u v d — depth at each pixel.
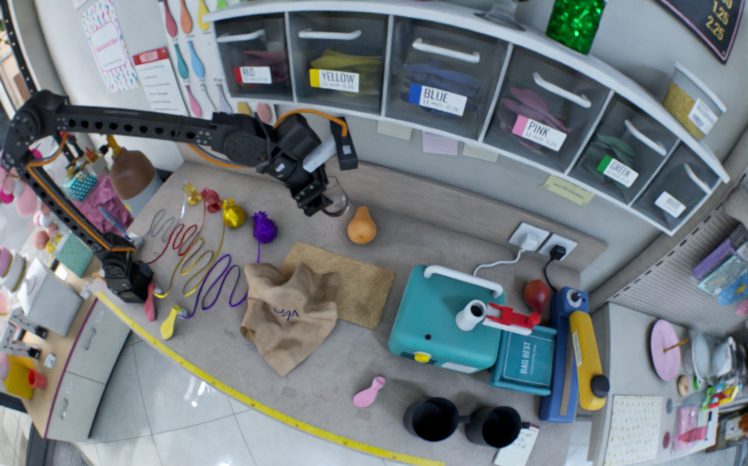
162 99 0.672
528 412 0.474
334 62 0.372
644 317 0.607
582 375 0.396
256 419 1.171
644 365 0.515
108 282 0.478
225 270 0.650
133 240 0.661
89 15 0.374
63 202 0.295
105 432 0.922
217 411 1.167
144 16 0.415
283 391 0.505
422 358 0.457
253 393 0.496
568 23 0.204
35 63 0.444
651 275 0.493
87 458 0.756
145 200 0.893
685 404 0.387
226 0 0.380
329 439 0.454
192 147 0.400
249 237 0.709
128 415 1.037
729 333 0.420
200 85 0.590
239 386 0.501
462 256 0.699
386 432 0.466
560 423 0.448
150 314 0.553
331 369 0.537
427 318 0.475
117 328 1.171
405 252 0.700
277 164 0.464
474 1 0.304
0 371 0.391
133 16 0.410
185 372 1.262
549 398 0.455
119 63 0.563
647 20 0.167
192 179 0.834
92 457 0.779
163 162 0.987
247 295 0.587
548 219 0.600
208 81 0.579
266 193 0.798
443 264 0.684
